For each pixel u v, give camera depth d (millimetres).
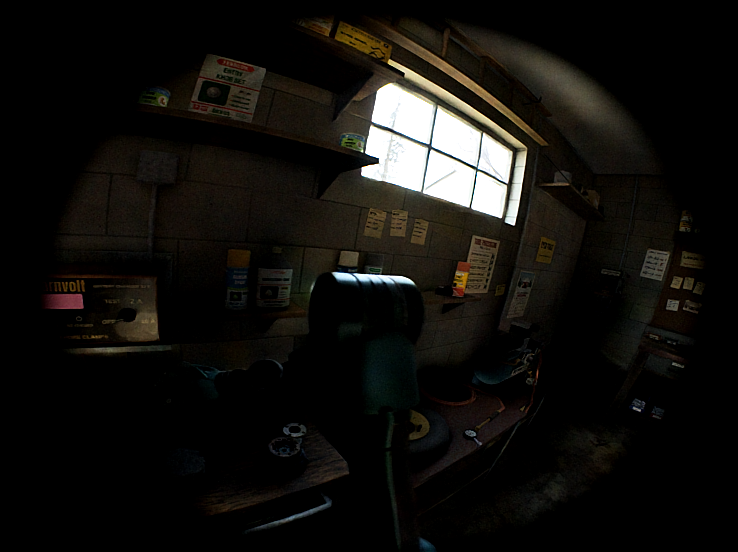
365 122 932
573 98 1301
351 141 741
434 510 1075
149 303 564
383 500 214
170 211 682
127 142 551
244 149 719
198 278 784
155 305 573
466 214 1401
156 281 563
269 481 531
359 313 254
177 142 628
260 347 969
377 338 256
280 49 563
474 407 1211
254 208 821
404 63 926
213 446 606
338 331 248
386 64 637
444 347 1639
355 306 254
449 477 1163
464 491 1212
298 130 812
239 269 719
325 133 866
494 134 1481
